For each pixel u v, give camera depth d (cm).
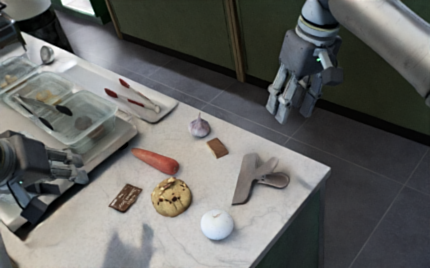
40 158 56.4
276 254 86.5
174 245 82.5
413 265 153.1
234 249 79.3
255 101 243.4
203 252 80.1
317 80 69.9
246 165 94.1
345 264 158.4
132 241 85.2
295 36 62.8
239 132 103.9
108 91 124.7
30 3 198.8
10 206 90.8
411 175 183.3
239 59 246.1
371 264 156.4
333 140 208.1
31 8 200.1
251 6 215.1
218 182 92.8
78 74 140.5
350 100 208.2
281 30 211.6
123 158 104.9
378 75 187.9
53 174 59.7
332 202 180.5
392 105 192.4
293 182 88.8
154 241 84.2
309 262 106.9
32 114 102.3
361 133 208.0
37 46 164.3
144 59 305.3
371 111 203.4
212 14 240.7
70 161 64.3
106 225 89.6
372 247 161.5
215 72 274.5
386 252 158.9
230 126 106.3
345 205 178.1
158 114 115.2
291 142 212.6
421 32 49.5
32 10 200.8
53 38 214.2
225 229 78.7
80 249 86.2
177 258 80.2
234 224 83.6
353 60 191.8
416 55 49.3
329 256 162.0
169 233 84.9
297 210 84.0
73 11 387.4
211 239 82.0
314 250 106.3
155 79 282.0
